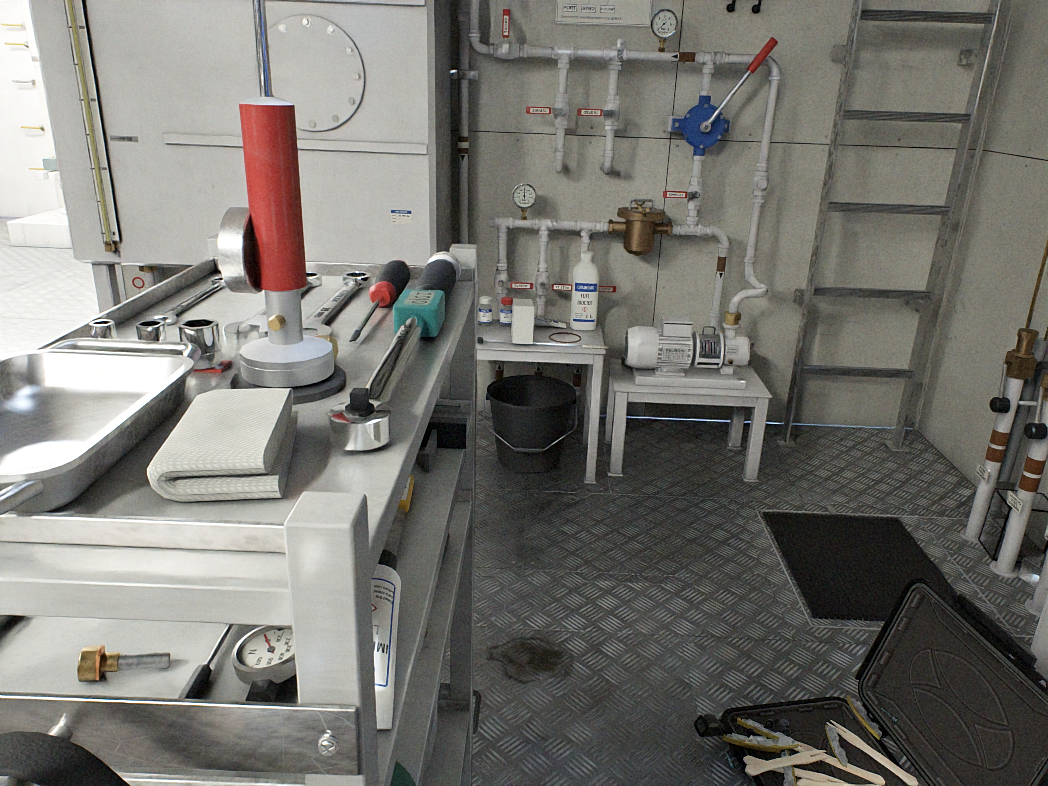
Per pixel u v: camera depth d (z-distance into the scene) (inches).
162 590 14.35
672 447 114.23
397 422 21.31
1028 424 80.88
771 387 121.73
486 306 118.18
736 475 106.74
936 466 111.58
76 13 87.47
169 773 18.42
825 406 122.64
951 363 113.73
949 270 114.52
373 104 90.78
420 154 92.26
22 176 252.72
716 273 110.50
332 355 23.41
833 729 63.05
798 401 122.45
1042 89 95.62
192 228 96.34
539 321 105.45
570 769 60.38
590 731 63.95
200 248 97.20
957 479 108.06
